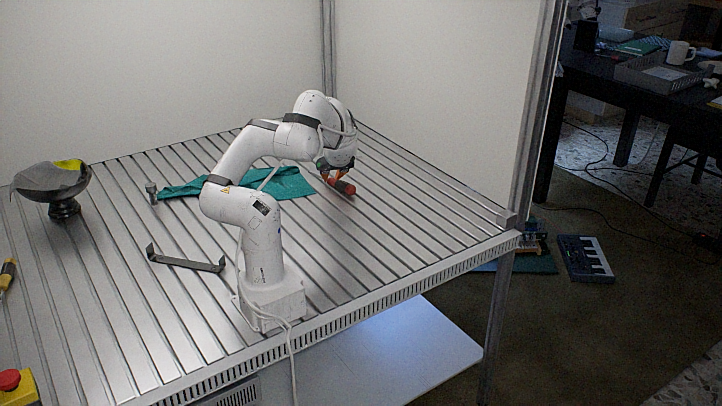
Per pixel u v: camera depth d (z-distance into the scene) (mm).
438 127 1753
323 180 1748
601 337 2218
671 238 2791
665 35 3914
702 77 2441
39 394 1047
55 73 1662
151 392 1066
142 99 1837
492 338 1768
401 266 1386
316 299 1284
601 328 2260
